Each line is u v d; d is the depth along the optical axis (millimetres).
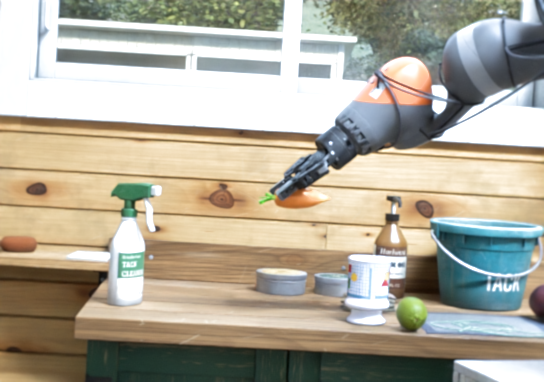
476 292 2666
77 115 2860
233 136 2893
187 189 2896
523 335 2344
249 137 2894
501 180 2919
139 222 2897
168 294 2640
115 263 2428
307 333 2295
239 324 2300
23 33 2845
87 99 2859
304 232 2911
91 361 2329
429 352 2304
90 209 2895
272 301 2628
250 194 2901
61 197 2887
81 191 2888
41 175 2883
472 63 2241
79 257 2747
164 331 2286
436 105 2904
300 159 2416
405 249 2788
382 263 2366
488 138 2894
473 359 2308
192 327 2287
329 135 2351
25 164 2880
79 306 2903
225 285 2842
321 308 2568
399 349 2302
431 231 2711
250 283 2889
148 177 2895
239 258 2885
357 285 2371
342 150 2342
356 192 2909
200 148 2892
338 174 2906
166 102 2865
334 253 2892
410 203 2915
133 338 2285
